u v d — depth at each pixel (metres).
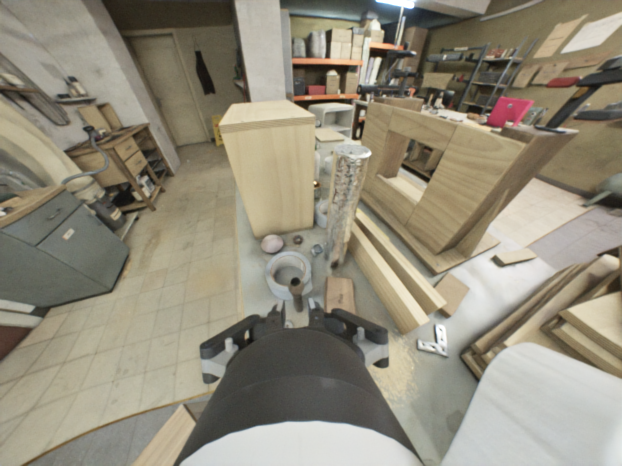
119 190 2.041
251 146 0.328
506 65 2.496
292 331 0.071
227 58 3.042
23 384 0.783
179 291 1.223
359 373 0.054
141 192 1.776
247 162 0.348
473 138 0.288
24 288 0.886
